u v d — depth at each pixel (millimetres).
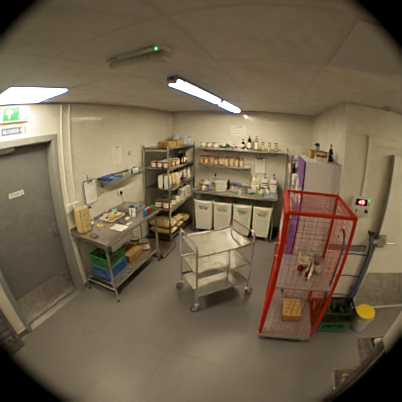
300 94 1835
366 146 1753
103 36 651
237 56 983
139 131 3661
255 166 4402
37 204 2047
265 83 1575
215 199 4426
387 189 1728
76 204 2462
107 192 3081
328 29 502
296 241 2338
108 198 3114
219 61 1089
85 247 2701
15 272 1709
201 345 1914
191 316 2350
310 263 1742
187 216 4807
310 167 2094
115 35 665
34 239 2007
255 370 1545
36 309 1912
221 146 4397
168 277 3108
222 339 1990
